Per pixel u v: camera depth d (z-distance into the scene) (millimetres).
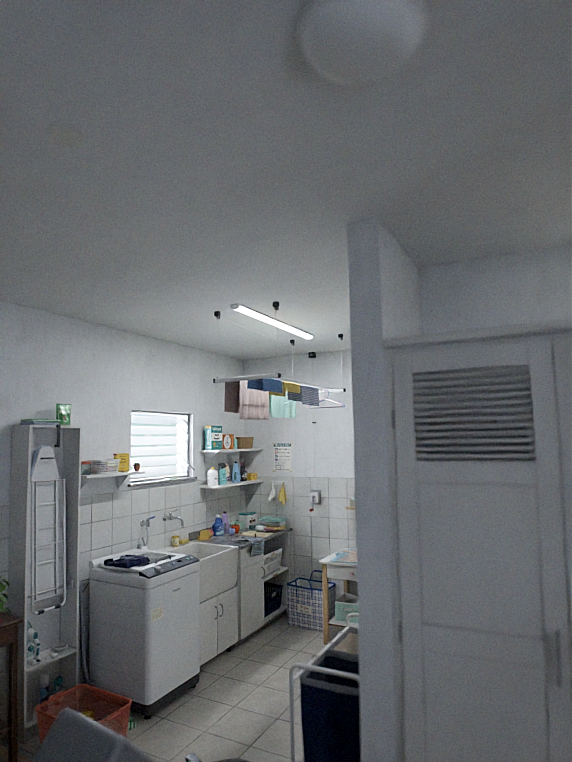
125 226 2066
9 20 1013
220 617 3966
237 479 5038
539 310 2344
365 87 1257
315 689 2178
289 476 5203
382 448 1923
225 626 4016
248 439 5205
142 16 1021
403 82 1239
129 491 3929
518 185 1764
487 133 1454
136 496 3993
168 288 2928
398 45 1020
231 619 4098
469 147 1528
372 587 1888
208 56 1142
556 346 1655
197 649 3524
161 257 2429
